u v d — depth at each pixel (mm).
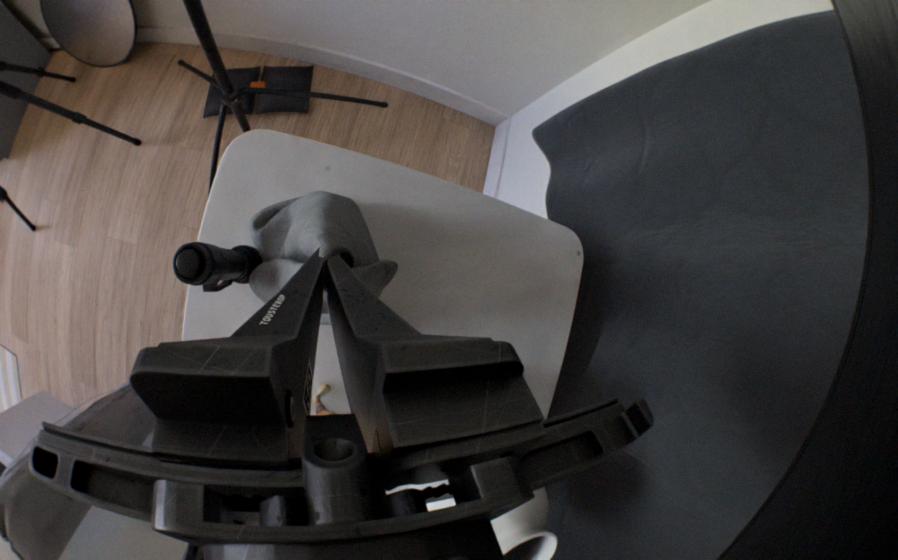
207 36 355
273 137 270
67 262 600
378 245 313
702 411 255
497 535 199
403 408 50
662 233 378
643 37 505
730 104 233
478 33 693
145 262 746
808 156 158
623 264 430
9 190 400
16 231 449
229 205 259
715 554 163
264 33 743
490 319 361
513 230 368
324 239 112
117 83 617
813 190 163
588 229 519
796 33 102
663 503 264
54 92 457
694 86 269
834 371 120
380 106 986
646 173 381
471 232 348
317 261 104
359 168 303
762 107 194
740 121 229
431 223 332
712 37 329
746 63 186
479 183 1152
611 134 438
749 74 190
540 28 616
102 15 352
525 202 902
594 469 389
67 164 564
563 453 72
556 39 638
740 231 262
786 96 157
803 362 159
